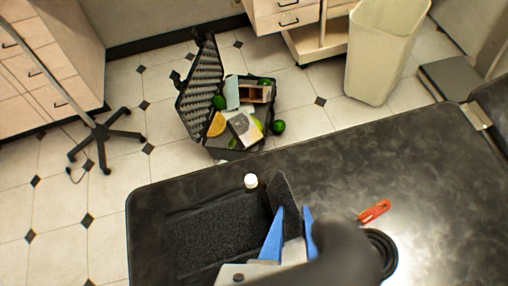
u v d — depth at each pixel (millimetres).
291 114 1754
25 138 1851
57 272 1380
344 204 689
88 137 1684
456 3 1803
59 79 1548
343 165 743
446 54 1901
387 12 1624
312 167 748
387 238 630
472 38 1771
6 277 1383
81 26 1731
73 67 1520
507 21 1399
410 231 643
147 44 2123
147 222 712
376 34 1341
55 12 1421
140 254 674
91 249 1432
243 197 364
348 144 775
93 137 1664
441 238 628
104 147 1667
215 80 1665
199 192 740
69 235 1478
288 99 1816
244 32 2185
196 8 2025
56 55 1435
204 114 1561
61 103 1673
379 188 702
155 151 1701
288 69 1949
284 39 2032
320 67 1932
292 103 1797
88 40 1798
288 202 282
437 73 1705
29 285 1353
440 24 2020
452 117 791
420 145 753
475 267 588
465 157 725
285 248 649
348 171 733
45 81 1529
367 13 1580
